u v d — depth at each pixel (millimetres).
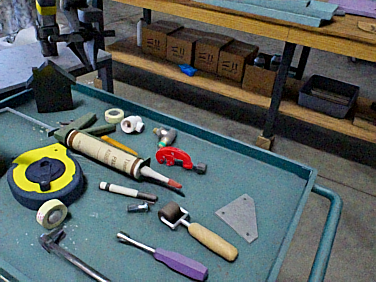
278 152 2338
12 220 678
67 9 821
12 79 1117
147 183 794
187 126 961
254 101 2309
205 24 4678
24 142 888
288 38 1817
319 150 2394
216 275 611
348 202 1981
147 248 628
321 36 1730
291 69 3387
